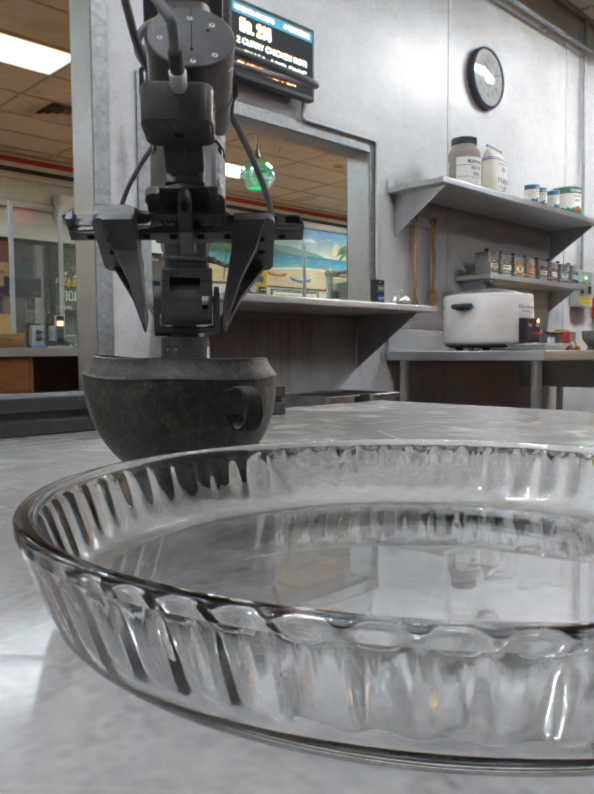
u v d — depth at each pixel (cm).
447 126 352.4
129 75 231.5
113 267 55.7
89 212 226.5
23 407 74.7
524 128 402.9
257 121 269.5
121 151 230.6
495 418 91.8
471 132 366.9
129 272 51.0
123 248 51.4
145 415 41.6
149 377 41.1
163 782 14.2
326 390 295.5
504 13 384.1
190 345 90.1
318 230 1272.5
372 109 313.6
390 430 78.5
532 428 79.5
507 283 375.3
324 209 1264.2
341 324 305.2
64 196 924.9
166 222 54.3
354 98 305.4
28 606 24.3
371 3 310.5
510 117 392.3
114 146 228.8
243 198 1155.2
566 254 443.3
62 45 587.4
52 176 934.7
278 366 281.1
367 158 313.3
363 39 307.9
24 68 630.7
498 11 380.0
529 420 88.8
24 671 19.3
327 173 1011.1
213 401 41.1
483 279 353.8
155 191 52.0
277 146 878.0
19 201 900.1
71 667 19.5
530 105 406.5
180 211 52.3
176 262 87.1
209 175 54.0
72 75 230.0
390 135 322.7
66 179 948.0
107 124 226.1
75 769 14.7
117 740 15.8
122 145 230.8
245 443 44.0
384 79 318.4
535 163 412.8
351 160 319.8
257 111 268.0
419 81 335.7
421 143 338.6
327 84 293.9
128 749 15.4
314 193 1137.3
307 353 291.9
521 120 400.3
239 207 1150.3
